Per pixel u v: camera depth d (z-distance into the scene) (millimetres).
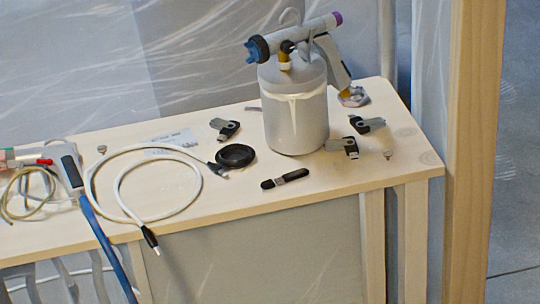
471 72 1245
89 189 1317
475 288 1492
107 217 1294
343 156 1370
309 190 1310
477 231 1419
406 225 1396
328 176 1333
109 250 1251
